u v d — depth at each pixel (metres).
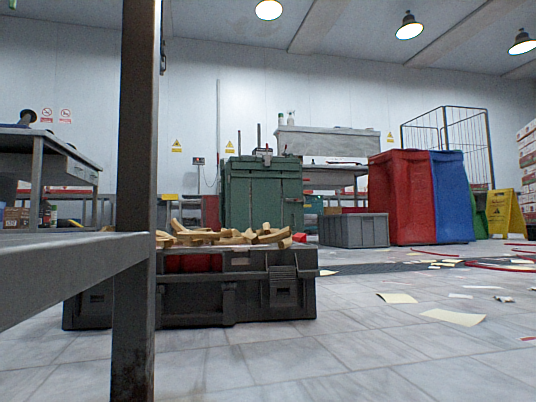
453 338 0.570
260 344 0.559
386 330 0.618
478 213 3.486
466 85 7.631
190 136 5.888
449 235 2.725
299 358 0.498
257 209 2.369
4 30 5.339
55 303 0.136
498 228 3.387
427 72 7.393
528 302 0.811
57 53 5.495
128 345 0.328
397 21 5.696
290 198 2.416
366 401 0.375
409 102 7.171
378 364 0.471
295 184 2.464
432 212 2.716
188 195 5.078
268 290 0.692
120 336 0.327
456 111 7.468
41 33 5.471
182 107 5.913
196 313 0.650
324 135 3.426
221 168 2.801
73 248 0.153
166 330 0.642
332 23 5.600
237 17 5.509
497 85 7.869
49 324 0.696
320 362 0.482
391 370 0.452
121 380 0.323
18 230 1.970
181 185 5.748
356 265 1.555
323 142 3.414
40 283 0.124
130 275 0.336
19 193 4.539
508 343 0.545
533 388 0.401
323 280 1.169
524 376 0.432
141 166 0.350
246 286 0.686
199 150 5.899
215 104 6.073
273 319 0.687
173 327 0.660
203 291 0.679
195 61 6.074
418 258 1.791
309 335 0.599
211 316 0.647
